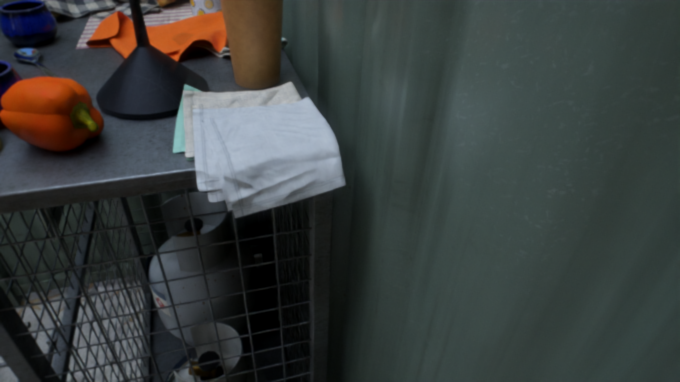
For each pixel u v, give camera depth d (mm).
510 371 330
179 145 494
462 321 364
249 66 596
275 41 589
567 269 262
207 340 1121
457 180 340
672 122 194
